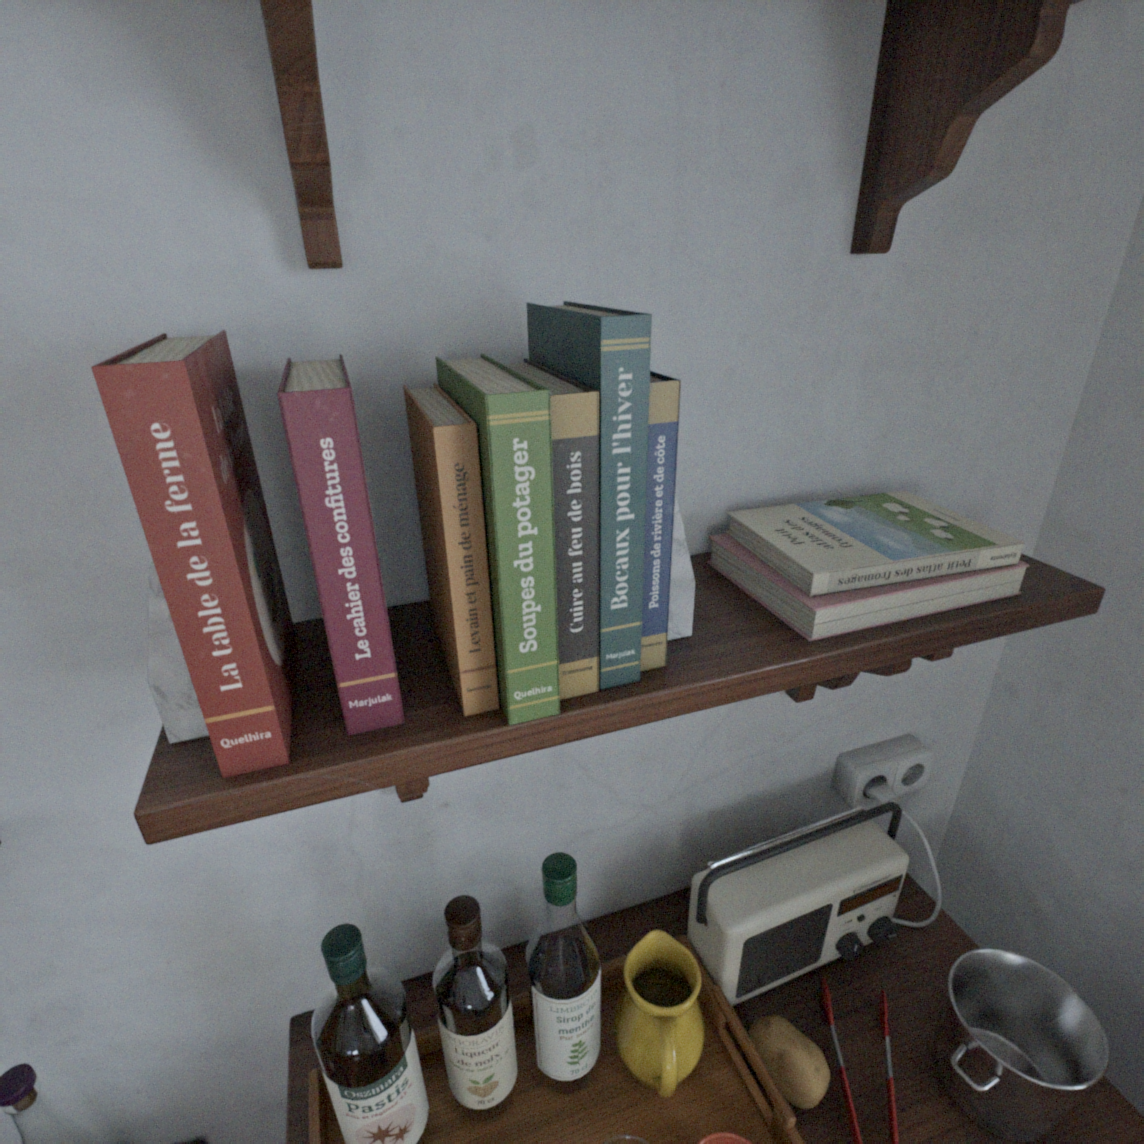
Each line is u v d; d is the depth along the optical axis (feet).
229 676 1.260
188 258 1.500
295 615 1.924
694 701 1.626
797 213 1.921
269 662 1.344
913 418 2.370
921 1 1.663
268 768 1.368
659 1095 2.282
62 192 1.384
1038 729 3.000
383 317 1.680
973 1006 2.419
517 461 1.231
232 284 1.547
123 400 1.023
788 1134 2.050
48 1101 2.360
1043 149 2.097
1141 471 2.441
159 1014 2.362
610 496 1.385
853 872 2.520
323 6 1.398
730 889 2.468
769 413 2.166
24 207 1.374
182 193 1.449
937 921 2.873
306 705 1.560
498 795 2.459
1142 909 2.686
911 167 1.769
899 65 1.753
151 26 1.325
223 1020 2.473
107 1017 2.293
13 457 1.545
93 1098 2.423
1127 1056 2.841
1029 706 3.025
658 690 1.583
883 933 2.636
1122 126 2.157
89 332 1.496
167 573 1.148
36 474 1.574
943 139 1.669
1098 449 2.571
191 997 2.378
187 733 1.441
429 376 1.775
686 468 2.149
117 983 2.248
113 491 1.642
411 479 1.872
